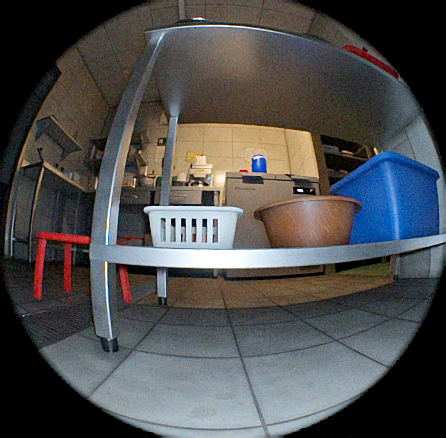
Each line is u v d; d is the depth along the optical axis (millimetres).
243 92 729
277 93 717
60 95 1498
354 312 475
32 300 377
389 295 539
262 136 2861
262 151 2804
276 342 370
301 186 1889
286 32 411
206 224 2577
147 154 2732
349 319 427
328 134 965
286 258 311
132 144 2758
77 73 1654
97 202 316
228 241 445
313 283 1251
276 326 480
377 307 453
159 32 407
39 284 399
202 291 1118
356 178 619
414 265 686
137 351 299
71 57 1361
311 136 2047
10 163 1683
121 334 367
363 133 880
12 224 1056
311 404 138
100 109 2587
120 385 173
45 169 1234
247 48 497
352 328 358
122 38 1519
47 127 1331
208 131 2837
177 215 441
